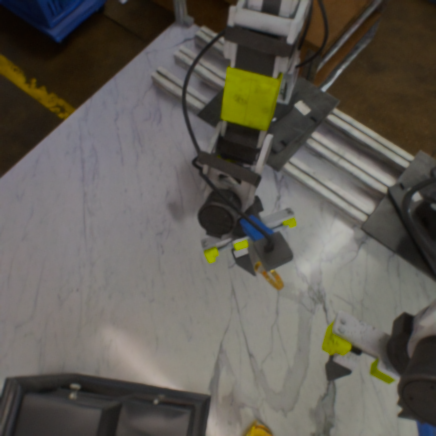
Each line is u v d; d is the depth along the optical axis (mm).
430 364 307
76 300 752
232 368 706
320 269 762
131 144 864
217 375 703
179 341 723
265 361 709
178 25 973
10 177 843
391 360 411
